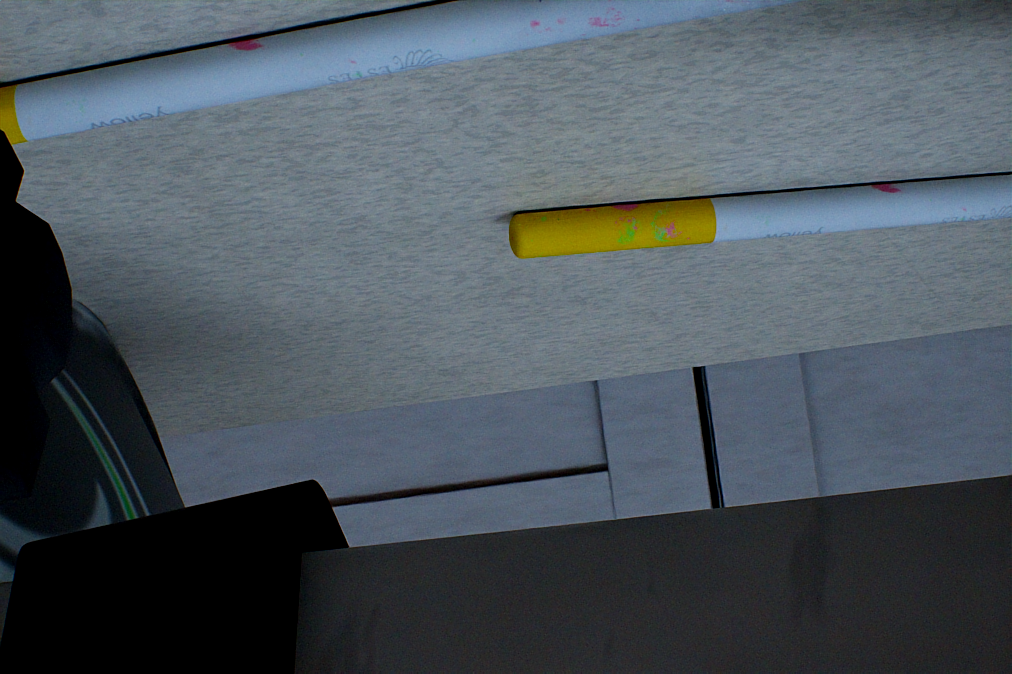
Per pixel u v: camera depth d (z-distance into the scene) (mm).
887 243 622
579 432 1775
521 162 510
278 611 128
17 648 130
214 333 625
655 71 462
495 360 702
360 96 455
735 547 127
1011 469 1760
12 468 178
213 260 556
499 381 732
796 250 617
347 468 1777
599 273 615
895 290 678
